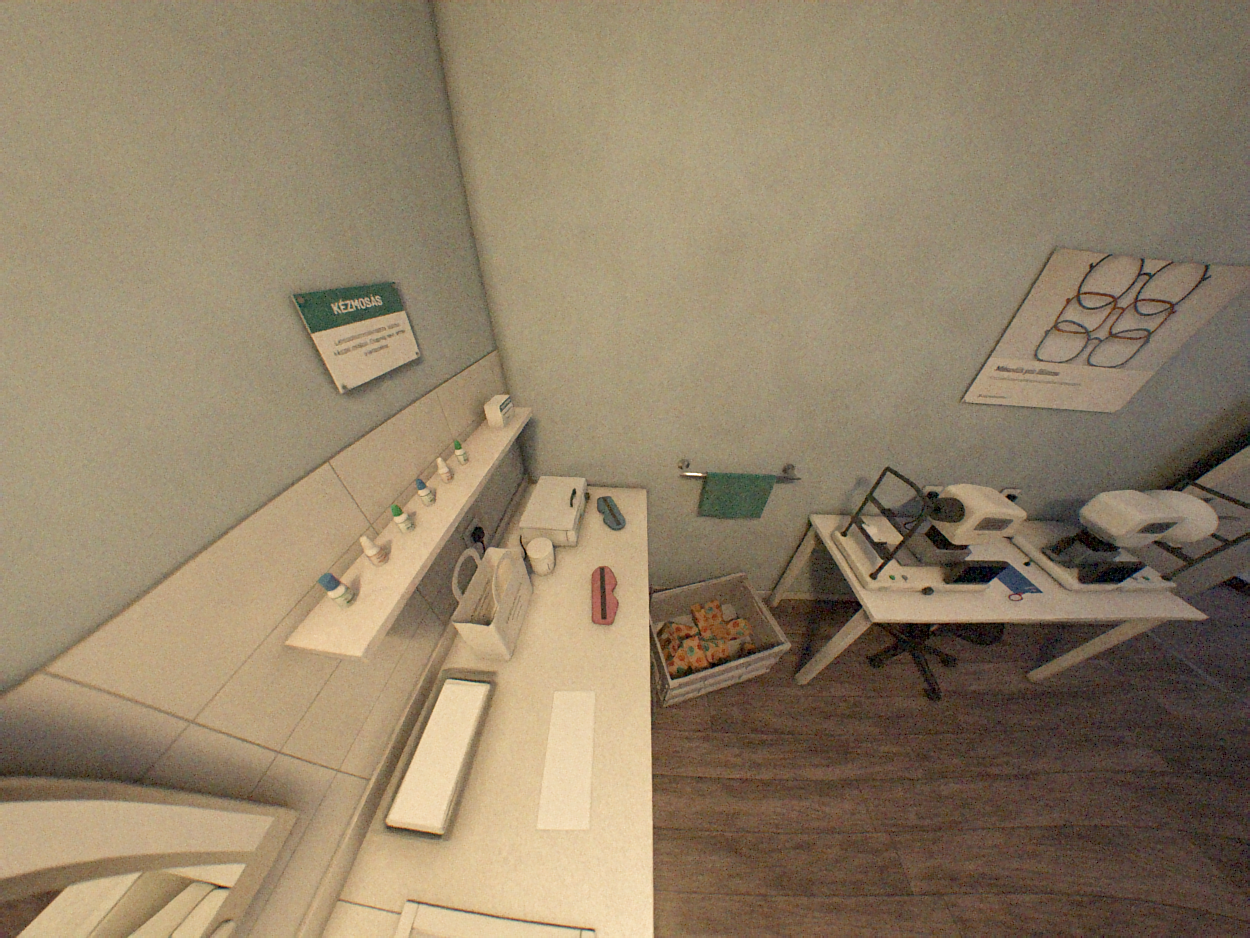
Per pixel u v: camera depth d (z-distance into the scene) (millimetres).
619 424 1145
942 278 792
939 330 872
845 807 1031
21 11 176
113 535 228
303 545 402
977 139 616
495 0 547
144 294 239
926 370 947
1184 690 1253
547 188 744
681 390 1049
